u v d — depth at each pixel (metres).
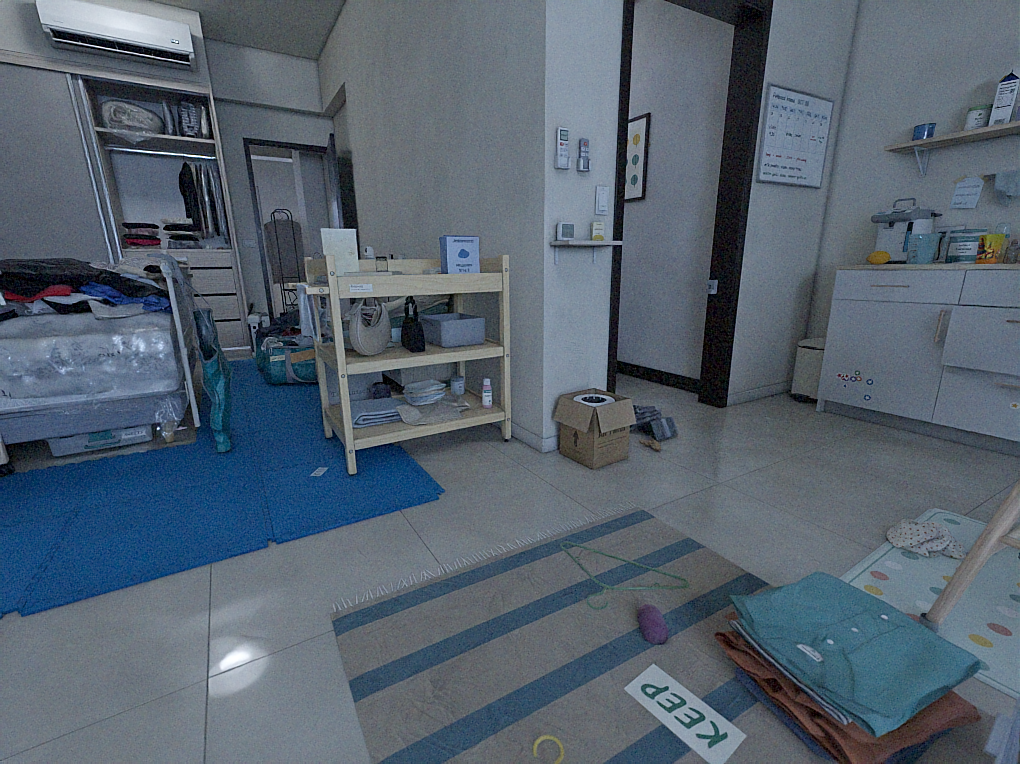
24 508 1.824
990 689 1.028
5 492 1.956
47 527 1.688
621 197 2.197
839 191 2.998
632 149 3.457
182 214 4.840
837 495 1.849
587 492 1.892
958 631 1.179
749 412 2.853
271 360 3.548
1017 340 2.056
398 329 2.448
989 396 2.194
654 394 3.262
